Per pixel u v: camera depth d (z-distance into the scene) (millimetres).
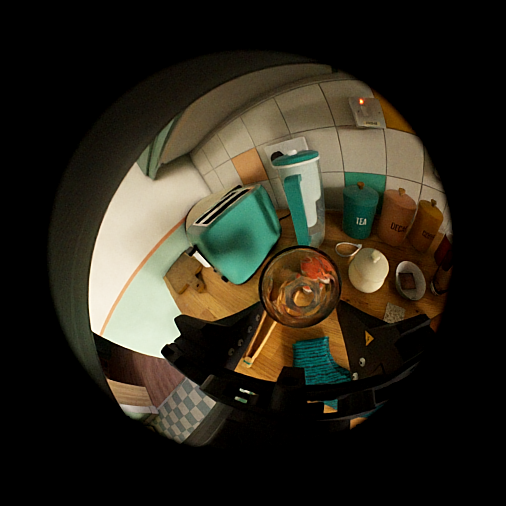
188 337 59
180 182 569
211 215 279
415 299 69
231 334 70
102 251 303
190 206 657
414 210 87
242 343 76
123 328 373
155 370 860
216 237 233
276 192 488
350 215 239
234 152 419
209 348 52
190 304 363
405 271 123
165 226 566
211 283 394
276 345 192
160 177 472
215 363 52
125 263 414
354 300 177
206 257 283
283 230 428
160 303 585
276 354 178
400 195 117
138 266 474
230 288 346
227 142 388
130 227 415
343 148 202
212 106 173
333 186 320
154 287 554
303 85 93
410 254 131
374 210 185
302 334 187
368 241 237
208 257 269
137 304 468
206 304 338
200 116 203
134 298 455
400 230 141
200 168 596
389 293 134
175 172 527
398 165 104
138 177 379
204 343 52
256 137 323
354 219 233
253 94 162
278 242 396
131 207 397
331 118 148
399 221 134
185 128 231
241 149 393
